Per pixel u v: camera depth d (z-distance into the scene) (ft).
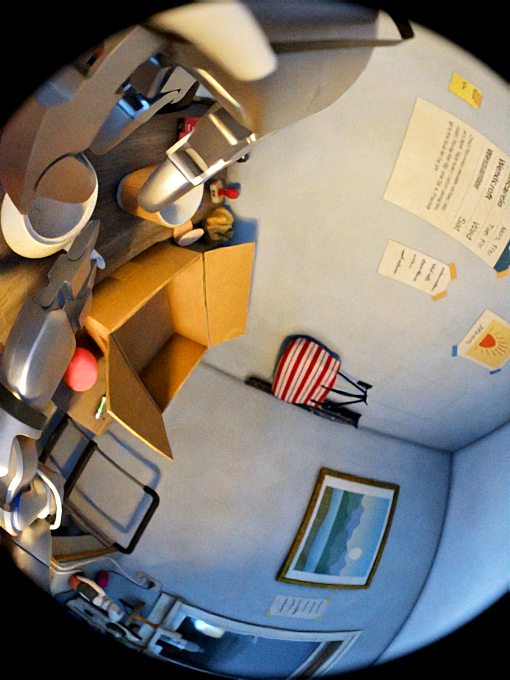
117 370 0.730
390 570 1.758
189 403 3.471
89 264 0.441
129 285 0.927
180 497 2.440
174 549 1.846
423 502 2.634
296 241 1.872
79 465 1.814
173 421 3.208
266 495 2.698
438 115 0.631
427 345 2.038
